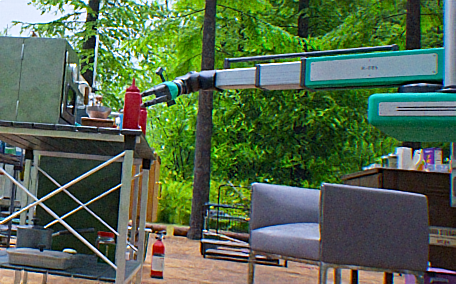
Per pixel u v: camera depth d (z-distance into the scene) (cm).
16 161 536.0
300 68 218.7
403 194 386.9
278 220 430.9
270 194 435.5
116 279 206.0
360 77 205.0
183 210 1602.1
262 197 435.3
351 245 374.4
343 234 374.0
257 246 425.9
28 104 223.5
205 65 1455.4
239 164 1969.1
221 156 1797.7
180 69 1510.3
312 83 215.1
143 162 301.4
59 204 327.3
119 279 205.8
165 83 241.7
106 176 323.8
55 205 327.6
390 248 380.1
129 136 211.5
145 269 571.4
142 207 298.9
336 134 1871.1
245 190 1717.8
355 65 206.6
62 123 226.5
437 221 504.4
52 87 222.5
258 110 1893.0
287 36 1398.9
